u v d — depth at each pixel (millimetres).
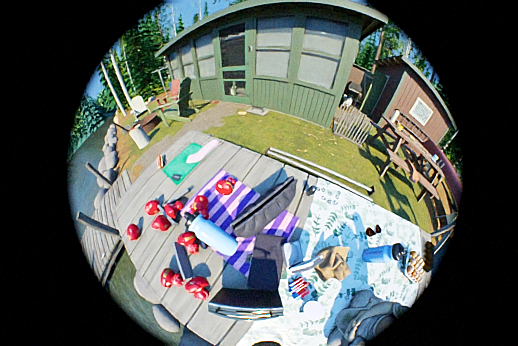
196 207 376
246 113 2148
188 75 2336
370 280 233
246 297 199
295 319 186
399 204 984
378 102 2790
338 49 871
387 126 1290
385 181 1249
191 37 1295
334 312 181
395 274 203
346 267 269
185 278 232
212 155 640
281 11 664
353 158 1504
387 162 1186
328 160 1427
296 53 1203
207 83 2386
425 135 1543
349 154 1554
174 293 202
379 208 451
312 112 1920
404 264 205
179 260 268
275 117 2075
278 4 571
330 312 185
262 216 336
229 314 134
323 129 1929
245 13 785
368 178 1270
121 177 1034
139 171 1156
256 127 1809
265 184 538
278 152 1421
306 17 651
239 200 477
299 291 251
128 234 244
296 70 1444
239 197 485
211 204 455
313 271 305
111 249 403
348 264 303
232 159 626
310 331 142
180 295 204
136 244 276
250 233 332
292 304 229
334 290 245
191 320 145
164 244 318
